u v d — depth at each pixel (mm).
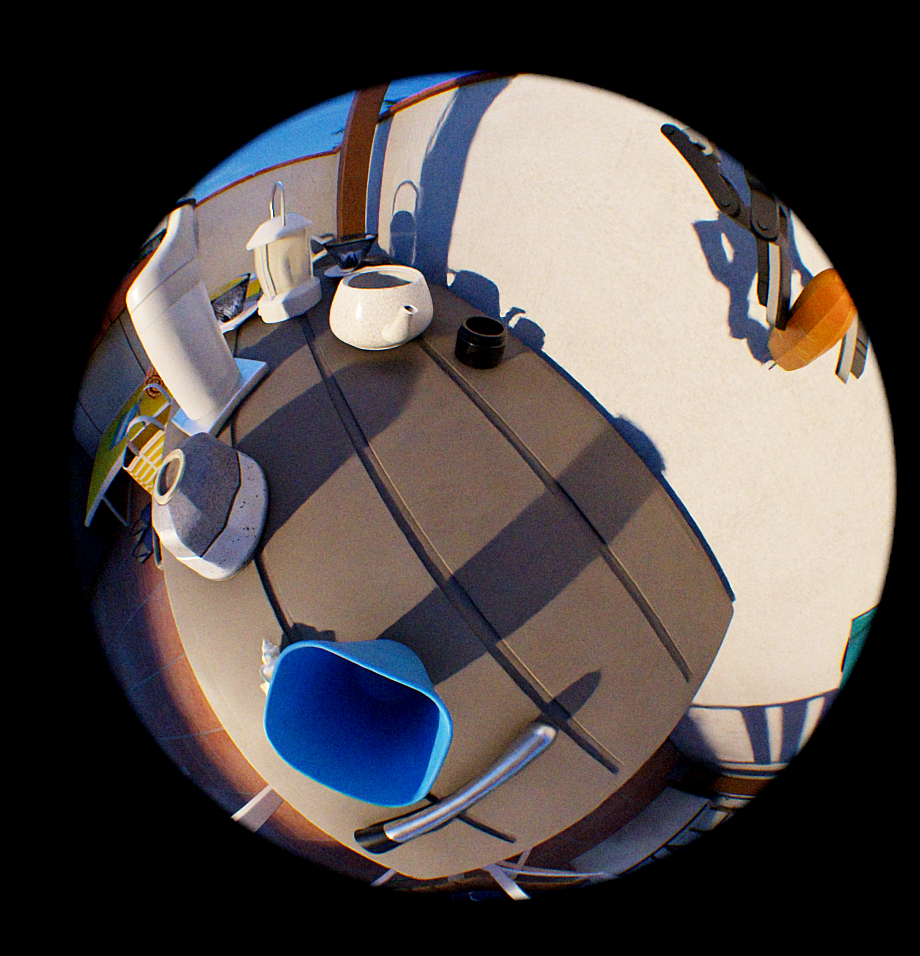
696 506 252
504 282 316
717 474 211
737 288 95
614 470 246
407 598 160
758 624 183
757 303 86
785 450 123
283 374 225
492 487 210
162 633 277
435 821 60
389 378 244
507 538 193
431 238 355
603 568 196
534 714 135
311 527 166
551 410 265
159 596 339
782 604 144
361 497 185
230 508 120
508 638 160
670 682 153
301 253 208
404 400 234
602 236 168
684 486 258
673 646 173
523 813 81
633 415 280
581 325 269
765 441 144
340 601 149
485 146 131
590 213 154
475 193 221
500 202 213
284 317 271
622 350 246
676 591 198
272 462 180
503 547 190
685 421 223
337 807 56
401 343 257
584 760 114
